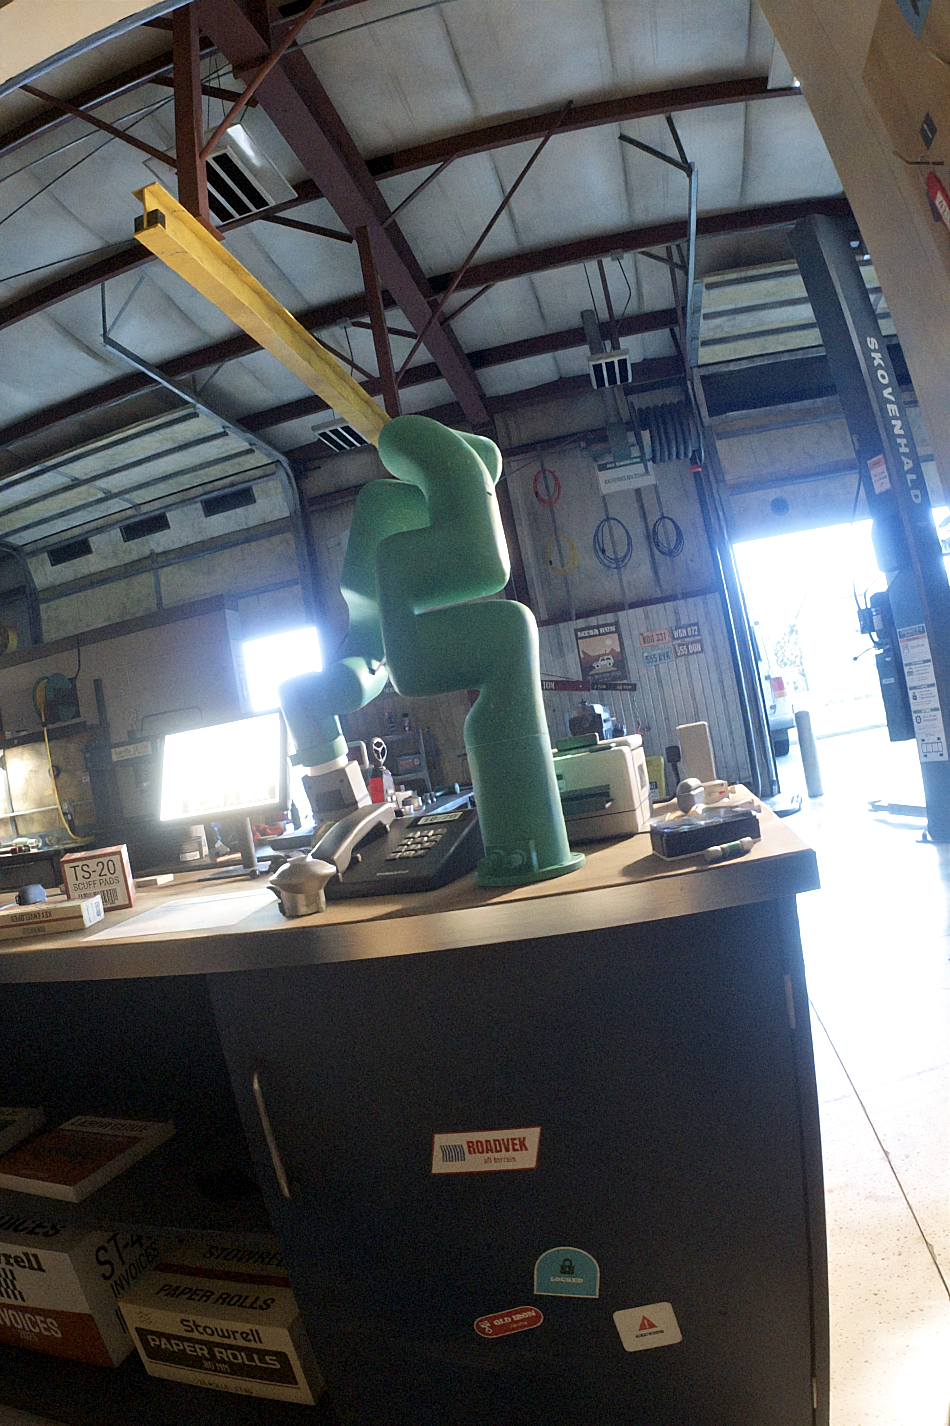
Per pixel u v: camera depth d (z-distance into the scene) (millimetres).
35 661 5735
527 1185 885
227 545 9559
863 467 4866
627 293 7312
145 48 3766
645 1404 852
